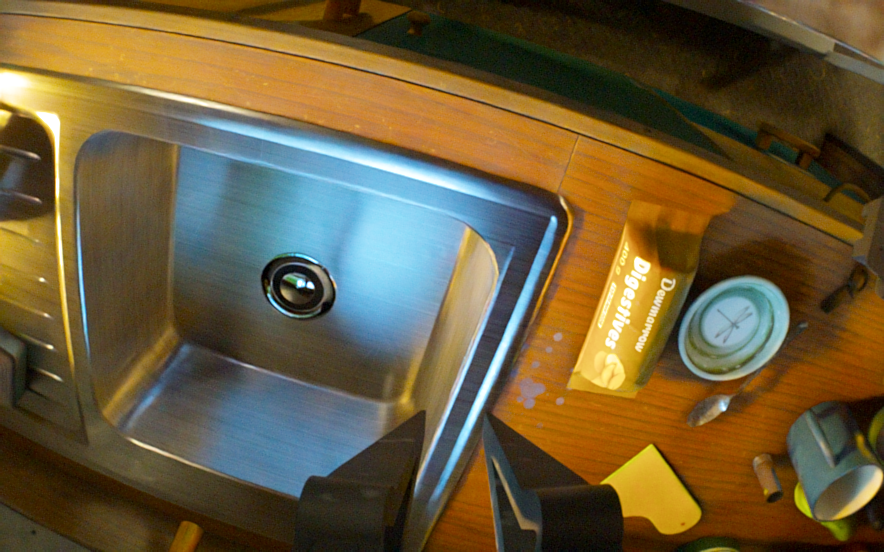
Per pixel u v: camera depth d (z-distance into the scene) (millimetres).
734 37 1072
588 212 395
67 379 566
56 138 414
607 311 384
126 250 557
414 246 617
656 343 374
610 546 117
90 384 554
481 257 506
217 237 643
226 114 388
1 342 528
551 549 118
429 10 1154
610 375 392
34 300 515
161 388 659
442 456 527
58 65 383
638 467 508
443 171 390
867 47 331
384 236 616
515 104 365
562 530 118
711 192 373
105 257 519
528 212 399
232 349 723
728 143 752
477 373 473
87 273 494
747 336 416
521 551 152
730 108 1154
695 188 374
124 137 479
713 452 492
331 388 731
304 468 627
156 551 611
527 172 387
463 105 370
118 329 585
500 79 381
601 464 513
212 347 726
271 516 616
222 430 638
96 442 605
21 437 644
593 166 378
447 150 387
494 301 437
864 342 411
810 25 336
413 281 639
